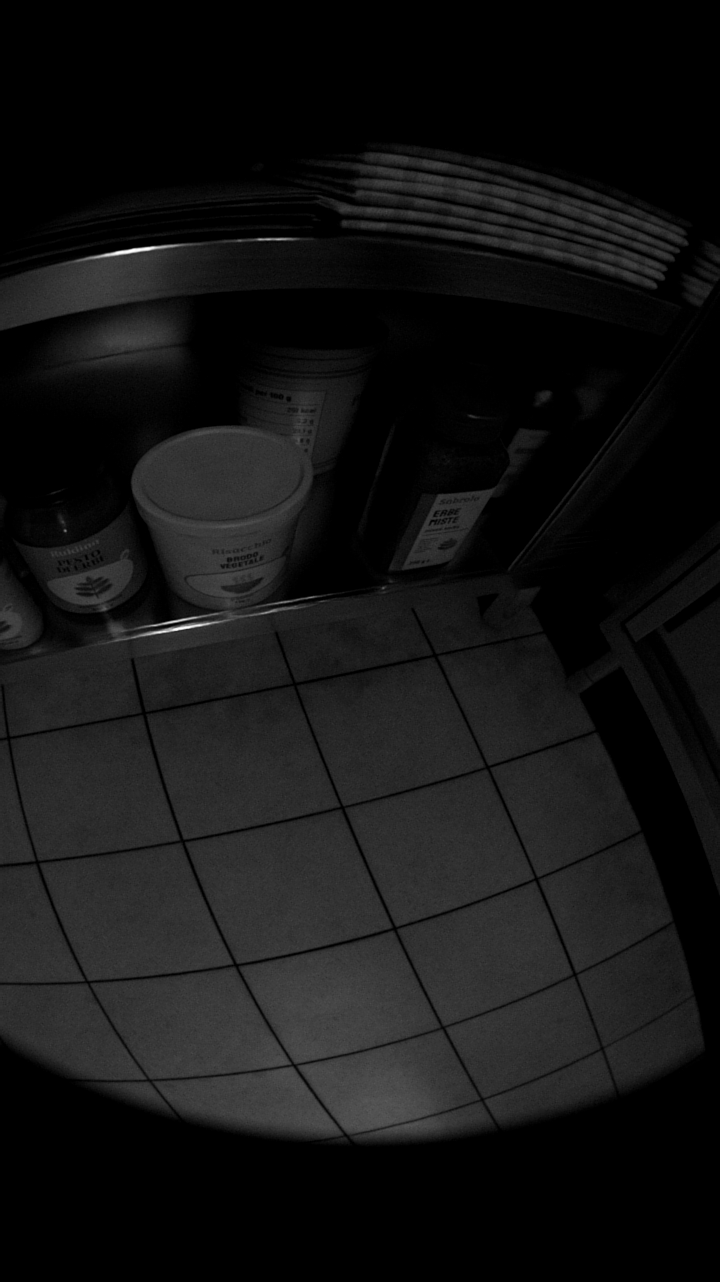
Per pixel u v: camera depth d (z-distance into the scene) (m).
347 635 0.774
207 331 0.719
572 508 0.462
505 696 0.767
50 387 0.635
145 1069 0.401
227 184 0.189
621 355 0.315
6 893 0.501
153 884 0.557
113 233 0.141
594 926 0.606
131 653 0.492
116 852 0.570
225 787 0.638
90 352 0.672
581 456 0.407
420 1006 0.521
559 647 0.829
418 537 0.475
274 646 0.747
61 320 0.579
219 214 0.150
